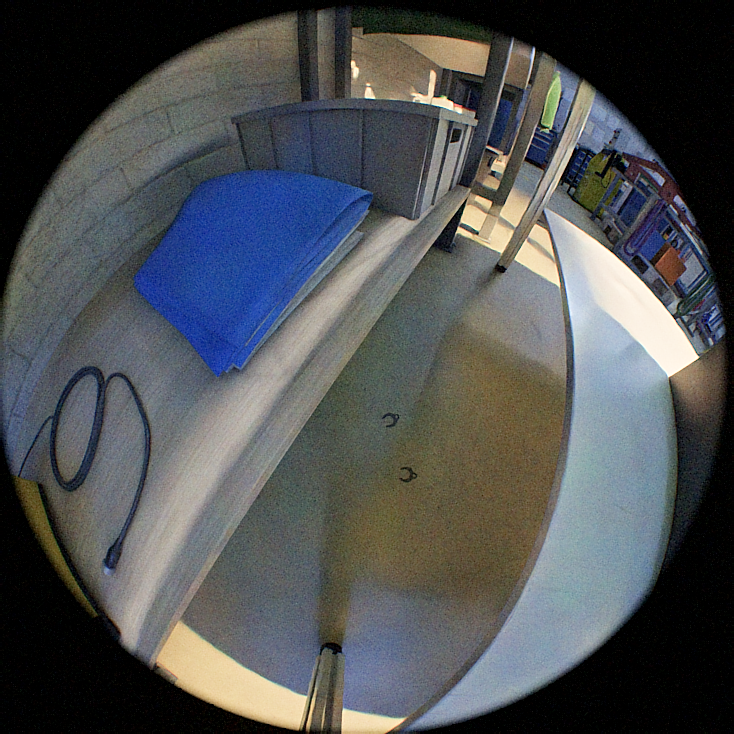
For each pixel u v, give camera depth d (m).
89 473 0.113
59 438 0.118
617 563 0.067
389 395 0.378
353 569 0.253
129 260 0.266
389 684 0.138
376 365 0.403
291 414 0.158
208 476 0.133
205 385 0.165
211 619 0.181
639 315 0.209
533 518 0.278
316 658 0.157
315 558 0.258
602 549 0.079
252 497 0.138
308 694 0.081
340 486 0.310
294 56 0.204
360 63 0.330
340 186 0.194
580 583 0.070
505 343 0.437
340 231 0.202
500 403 0.375
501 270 0.547
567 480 0.109
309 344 0.185
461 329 0.448
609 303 0.205
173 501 0.120
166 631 0.061
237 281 0.172
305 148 0.252
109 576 0.069
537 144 2.030
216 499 0.126
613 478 0.104
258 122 0.222
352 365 0.401
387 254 0.244
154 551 0.098
